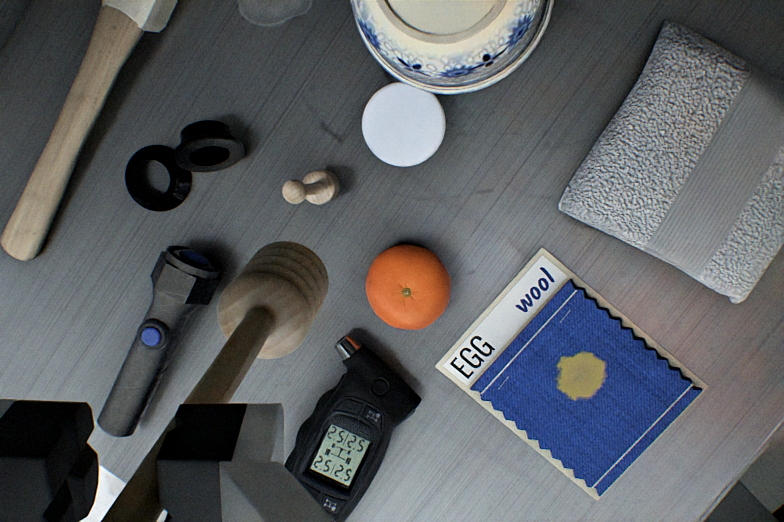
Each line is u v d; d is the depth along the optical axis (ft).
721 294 1.602
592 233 1.596
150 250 1.647
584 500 1.683
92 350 1.686
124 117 1.608
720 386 1.631
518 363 1.616
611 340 1.599
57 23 1.586
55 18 1.585
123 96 1.601
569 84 1.555
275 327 0.546
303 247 0.608
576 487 1.679
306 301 0.560
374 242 1.621
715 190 1.510
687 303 1.608
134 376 1.597
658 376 1.606
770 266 1.589
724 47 1.530
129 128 1.611
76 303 1.672
